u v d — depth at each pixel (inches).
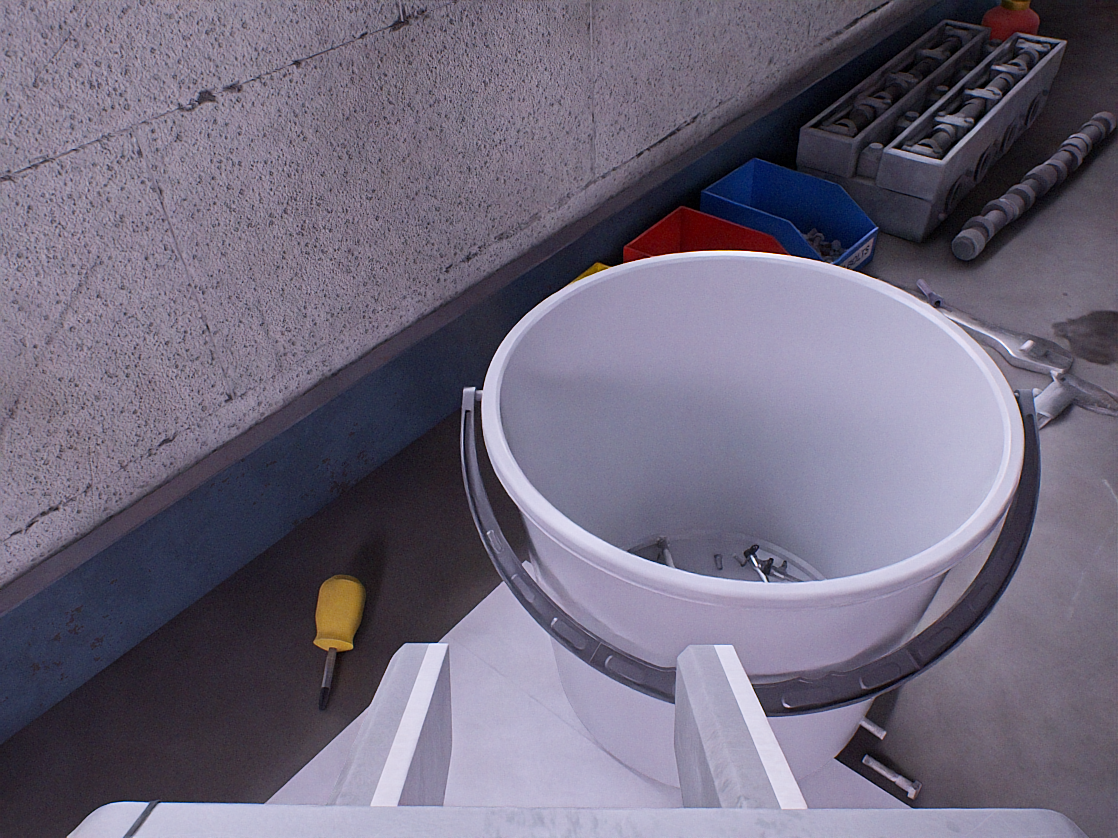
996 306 36.72
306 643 26.14
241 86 23.70
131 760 23.64
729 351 24.31
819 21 46.80
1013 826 3.19
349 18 25.34
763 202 42.14
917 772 22.32
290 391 29.48
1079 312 36.13
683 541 28.04
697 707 5.04
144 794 22.91
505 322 33.57
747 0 40.63
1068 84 52.88
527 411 21.49
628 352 23.86
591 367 23.40
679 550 27.77
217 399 27.33
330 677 24.81
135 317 24.12
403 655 5.61
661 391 24.97
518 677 24.91
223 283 25.79
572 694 22.69
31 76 19.77
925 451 21.35
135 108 21.82
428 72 28.34
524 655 25.43
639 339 23.78
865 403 22.97
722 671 5.37
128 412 25.16
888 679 17.04
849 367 22.92
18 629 23.06
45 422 23.38
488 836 3.16
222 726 24.26
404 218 30.15
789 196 40.96
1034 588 26.25
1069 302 36.67
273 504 28.25
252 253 26.12
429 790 4.99
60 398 23.43
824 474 25.00
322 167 26.76
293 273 27.56
